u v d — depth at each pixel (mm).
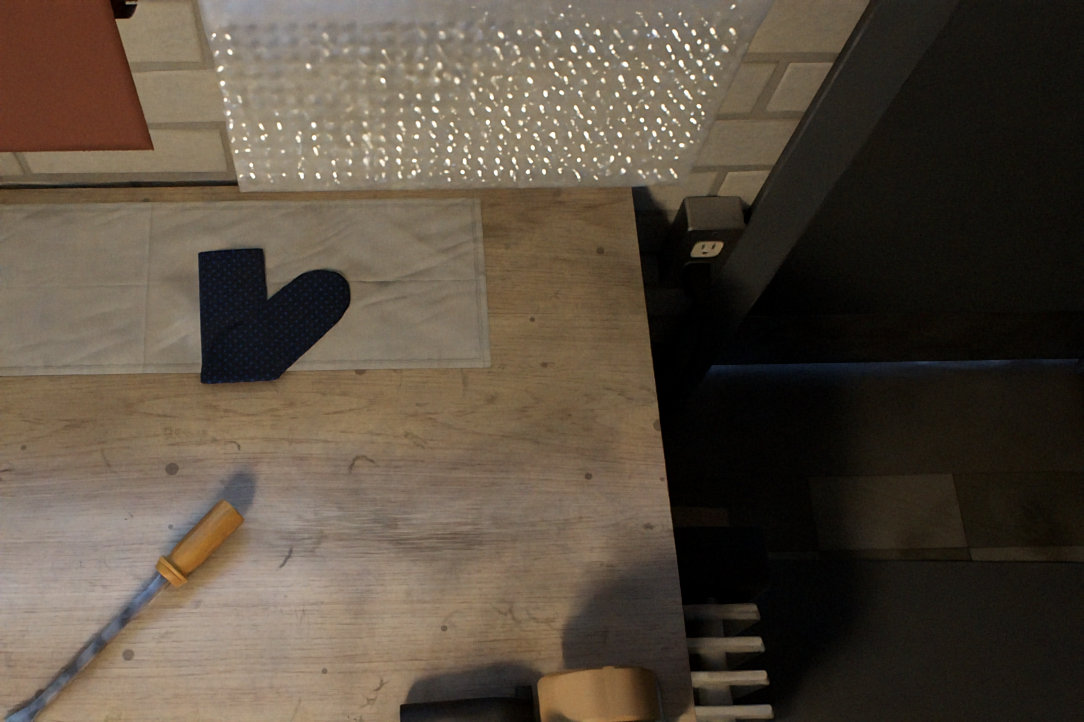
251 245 1011
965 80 1252
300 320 980
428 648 887
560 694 781
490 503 930
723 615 1214
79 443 944
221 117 953
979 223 1543
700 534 1221
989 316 1815
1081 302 1778
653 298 1286
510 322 988
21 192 1029
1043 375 1990
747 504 1900
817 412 1960
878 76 903
